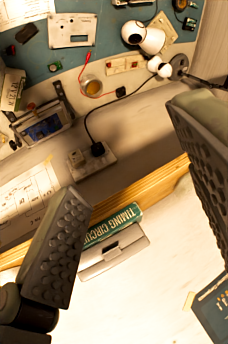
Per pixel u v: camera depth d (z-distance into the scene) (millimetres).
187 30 431
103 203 214
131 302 312
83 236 61
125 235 253
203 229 383
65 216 56
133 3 291
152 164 485
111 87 527
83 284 338
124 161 495
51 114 372
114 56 425
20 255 182
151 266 352
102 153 489
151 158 495
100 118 588
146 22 358
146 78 568
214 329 247
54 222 51
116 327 281
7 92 301
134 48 427
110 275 347
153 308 300
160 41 350
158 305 303
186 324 268
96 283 339
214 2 320
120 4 267
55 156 520
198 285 316
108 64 422
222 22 357
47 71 360
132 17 330
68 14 252
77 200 67
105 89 522
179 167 233
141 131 547
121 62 448
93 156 490
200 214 403
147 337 262
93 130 562
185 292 312
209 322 260
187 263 347
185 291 313
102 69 447
